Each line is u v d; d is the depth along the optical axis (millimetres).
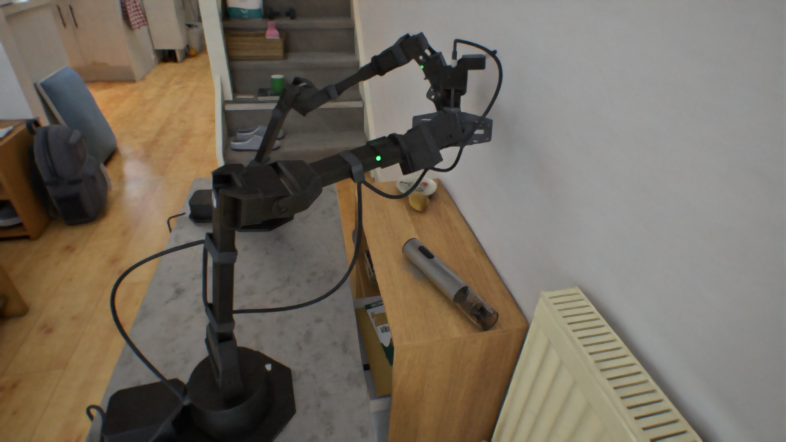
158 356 800
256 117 2475
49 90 2165
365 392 759
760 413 394
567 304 593
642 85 506
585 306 595
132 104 3396
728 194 411
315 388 761
